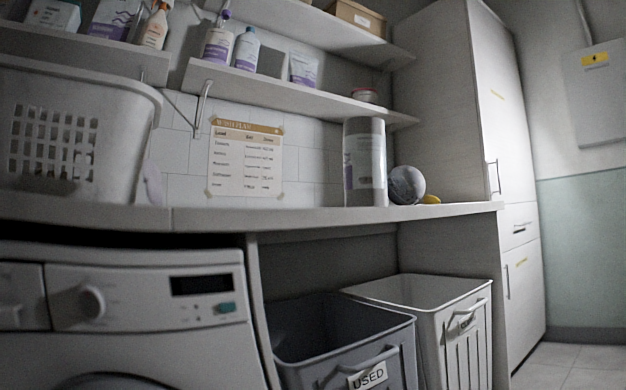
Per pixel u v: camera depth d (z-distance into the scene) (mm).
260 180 970
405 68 1619
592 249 1511
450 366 835
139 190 585
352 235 1257
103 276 190
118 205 232
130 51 446
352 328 919
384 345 645
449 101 1412
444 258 1314
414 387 693
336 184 1263
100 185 282
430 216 801
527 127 1796
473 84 1341
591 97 1503
